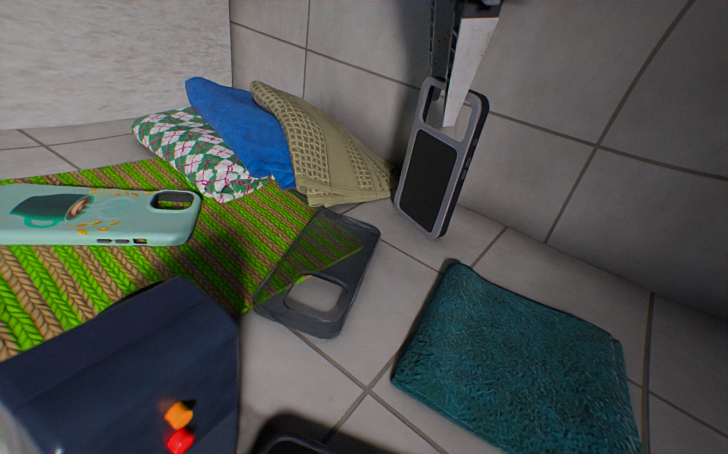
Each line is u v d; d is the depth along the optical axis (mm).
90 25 504
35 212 336
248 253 351
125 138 505
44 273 299
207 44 624
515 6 396
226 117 442
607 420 268
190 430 162
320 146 446
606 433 260
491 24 299
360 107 548
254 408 240
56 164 429
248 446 222
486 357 295
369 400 256
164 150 446
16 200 346
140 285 301
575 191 422
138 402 133
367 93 533
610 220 413
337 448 229
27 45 475
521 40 403
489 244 437
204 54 626
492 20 296
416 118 409
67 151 455
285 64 603
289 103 455
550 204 442
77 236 323
